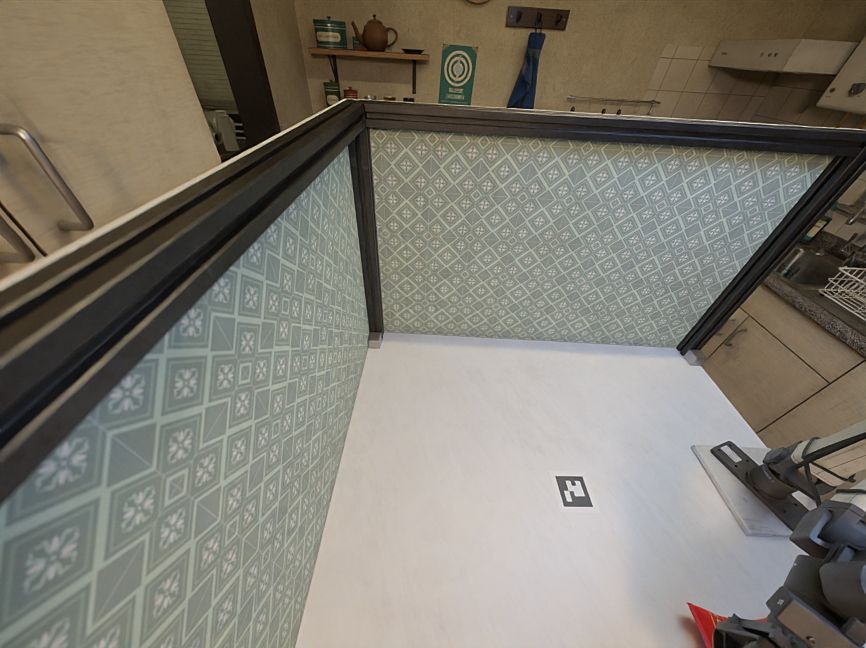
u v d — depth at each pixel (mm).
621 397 880
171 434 226
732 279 860
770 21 1746
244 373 313
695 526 644
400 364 933
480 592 550
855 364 1101
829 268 1515
